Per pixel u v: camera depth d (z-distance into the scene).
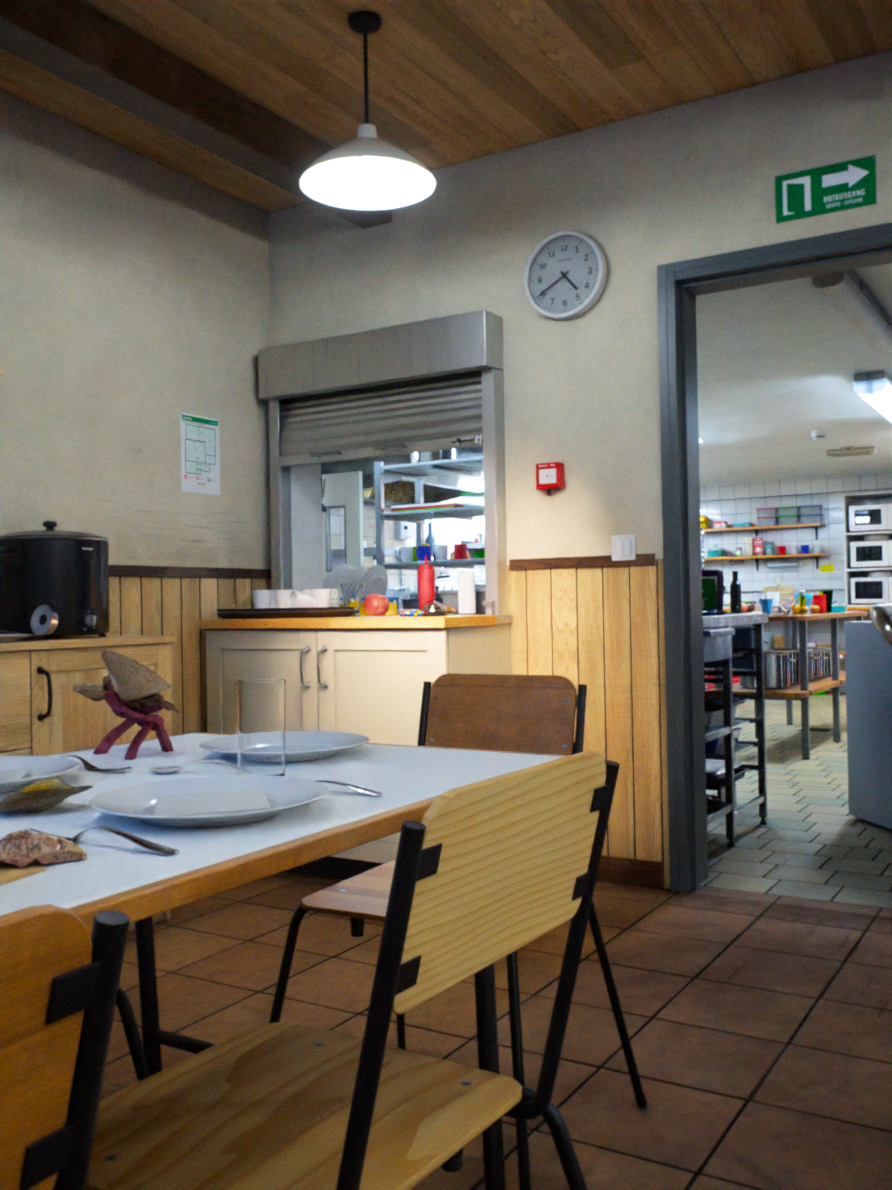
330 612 3.953
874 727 4.515
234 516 4.289
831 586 10.964
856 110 3.301
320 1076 1.166
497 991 2.687
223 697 4.027
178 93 3.211
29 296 3.485
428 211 4.099
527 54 3.241
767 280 3.607
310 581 4.532
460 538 10.783
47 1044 0.540
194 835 1.053
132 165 3.873
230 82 3.380
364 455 4.152
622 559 3.681
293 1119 1.069
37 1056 0.536
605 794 1.068
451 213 4.046
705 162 3.544
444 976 0.872
